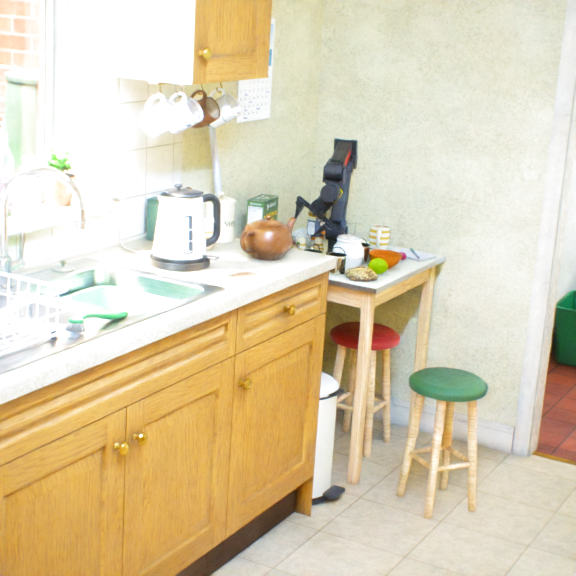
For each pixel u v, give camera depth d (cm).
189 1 321.5
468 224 443.6
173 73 328.8
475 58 428.9
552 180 422.7
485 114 431.4
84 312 293.9
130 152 359.7
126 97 352.8
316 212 402.6
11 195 320.3
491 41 424.6
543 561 369.9
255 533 369.1
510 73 423.7
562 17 410.5
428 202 449.7
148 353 285.4
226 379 322.0
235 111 369.9
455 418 461.5
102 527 282.7
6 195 300.1
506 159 431.1
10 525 251.4
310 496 388.1
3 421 243.4
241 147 419.1
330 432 395.8
